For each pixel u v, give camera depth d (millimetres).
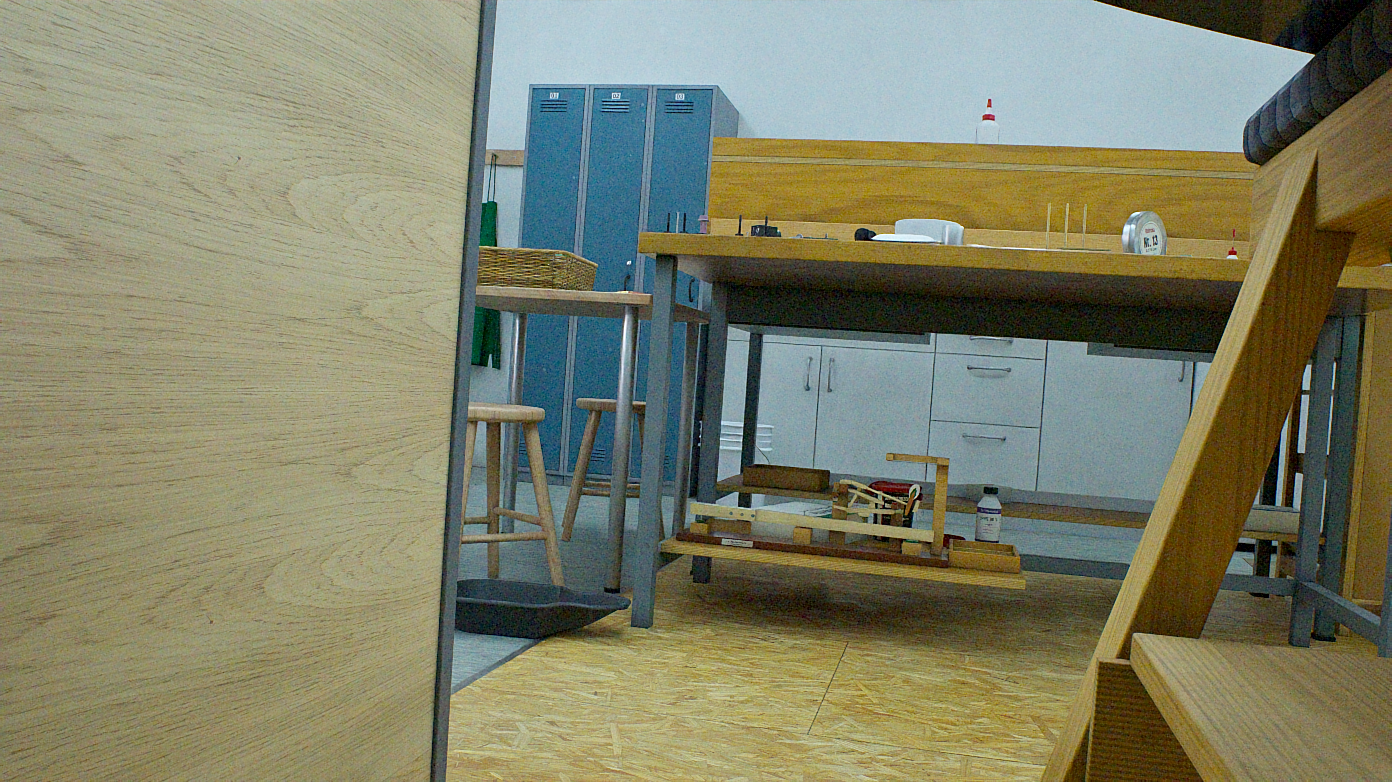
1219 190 2747
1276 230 598
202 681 832
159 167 748
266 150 864
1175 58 4955
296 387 930
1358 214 515
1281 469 4293
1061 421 4522
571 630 2332
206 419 818
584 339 5075
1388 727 418
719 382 2950
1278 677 491
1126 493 4464
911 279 2516
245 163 840
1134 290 2389
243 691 884
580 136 5078
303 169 915
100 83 689
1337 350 2706
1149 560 604
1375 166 486
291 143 896
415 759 1194
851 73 5293
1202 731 406
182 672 809
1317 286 572
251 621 889
